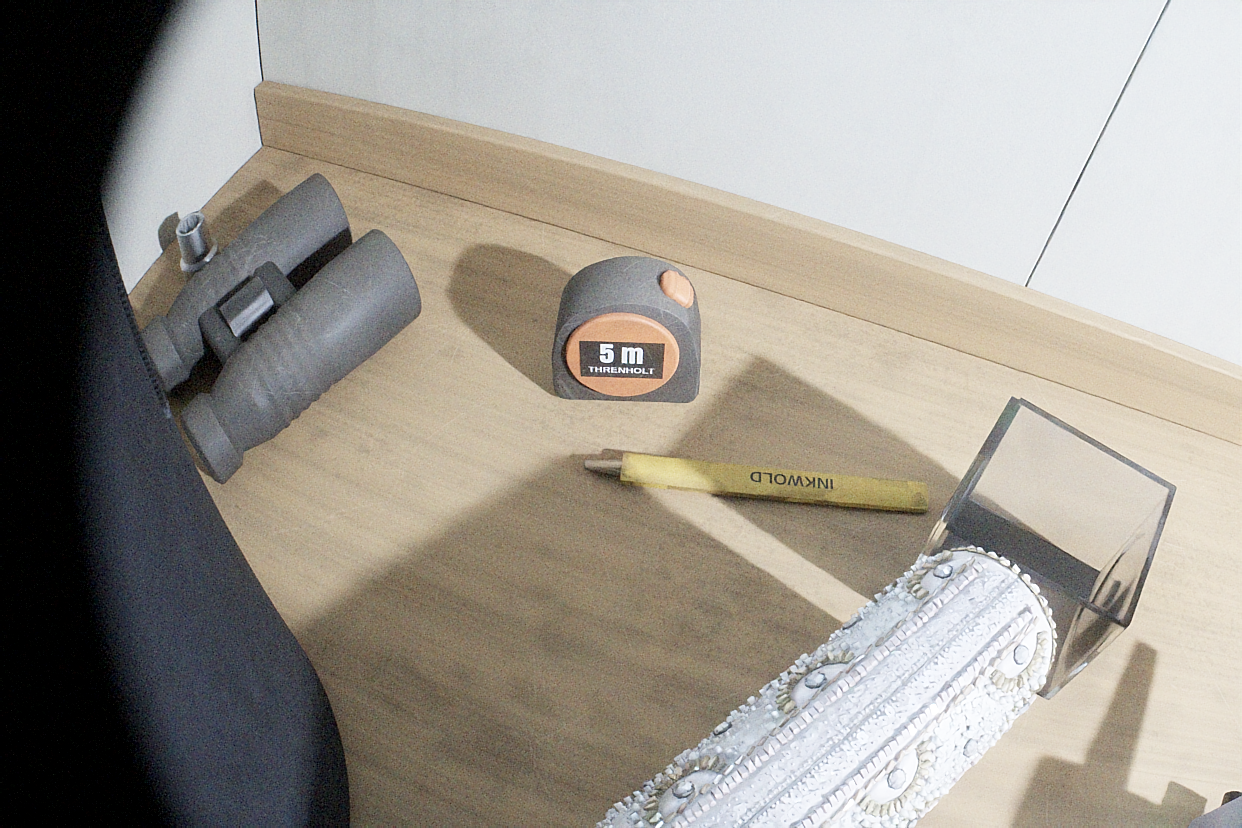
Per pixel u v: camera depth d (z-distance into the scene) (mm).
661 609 322
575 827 253
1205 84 351
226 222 336
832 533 374
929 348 467
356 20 332
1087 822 325
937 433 431
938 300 446
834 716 213
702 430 383
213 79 299
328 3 320
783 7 341
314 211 313
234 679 134
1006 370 476
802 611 345
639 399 377
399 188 404
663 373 363
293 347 272
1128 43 341
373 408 319
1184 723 370
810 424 407
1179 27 332
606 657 300
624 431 367
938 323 458
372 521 289
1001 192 408
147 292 283
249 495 264
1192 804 344
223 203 342
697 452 375
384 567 280
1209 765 360
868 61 360
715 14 344
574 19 345
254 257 285
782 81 371
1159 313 453
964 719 234
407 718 249
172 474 117
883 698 221
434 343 354
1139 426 485
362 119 371
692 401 391
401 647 264
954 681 232
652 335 342
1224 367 464
